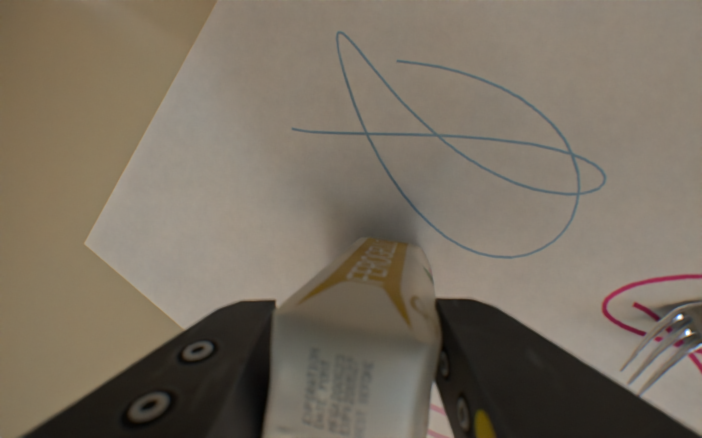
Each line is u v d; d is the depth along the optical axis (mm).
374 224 167
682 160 139
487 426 56
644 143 142
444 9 154
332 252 172
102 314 204
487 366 64
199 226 187
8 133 209
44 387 218
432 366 68
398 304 73
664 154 140
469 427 65
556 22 145
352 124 166
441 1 154
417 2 156
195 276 189
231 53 176
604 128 144
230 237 183
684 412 146
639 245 145
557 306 153
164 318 196
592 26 142
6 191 213
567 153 148
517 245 154
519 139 151
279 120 173
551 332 154
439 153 158
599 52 143
